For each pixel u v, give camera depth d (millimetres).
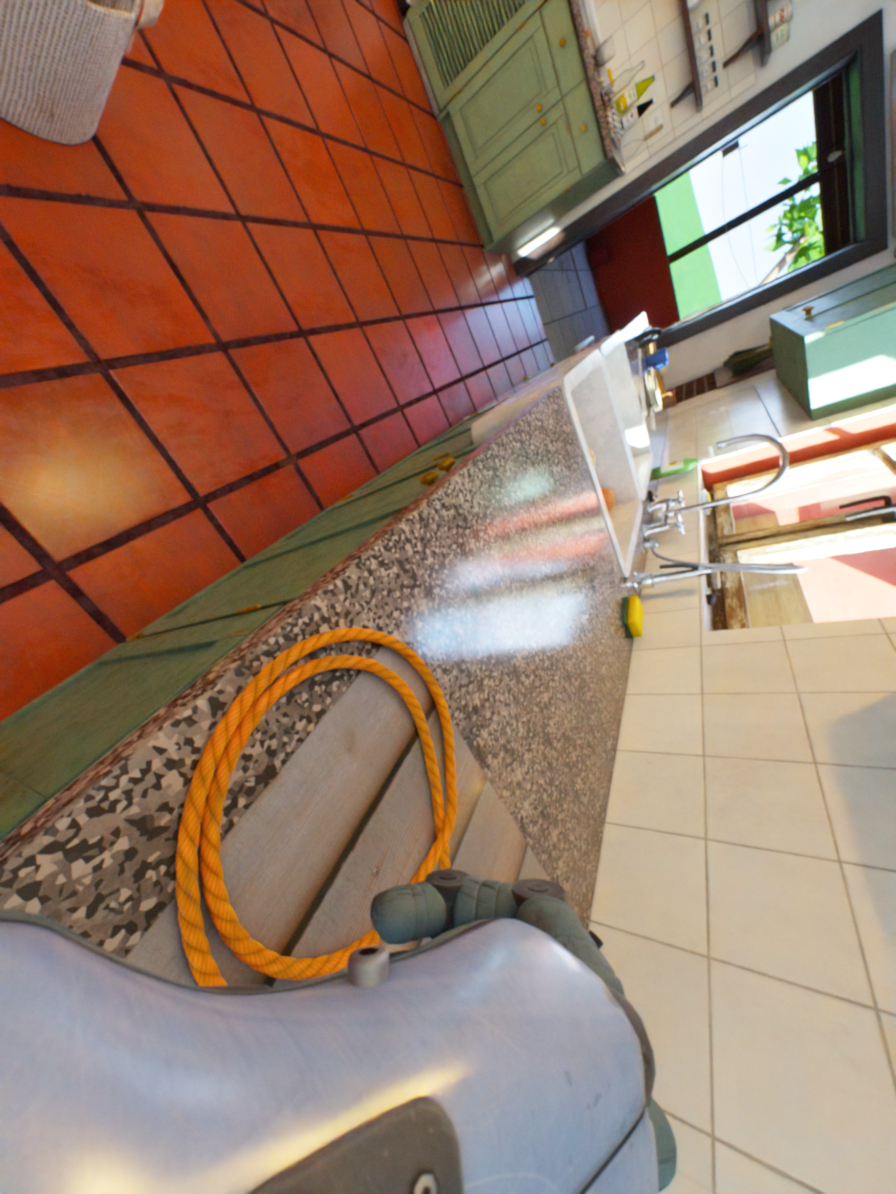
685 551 1296
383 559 372
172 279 1154
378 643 352
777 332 2089
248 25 1511
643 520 1426
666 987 511
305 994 56
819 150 4776
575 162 2489
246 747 253
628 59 2555
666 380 3391
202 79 1325
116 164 1082
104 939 189
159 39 1228
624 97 2581
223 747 233
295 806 270
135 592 976
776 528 1361
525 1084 53
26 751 493
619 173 2749
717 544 1497
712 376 3122
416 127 2425
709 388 2866
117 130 1096
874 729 647
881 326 1454
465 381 2437
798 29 2265
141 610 980
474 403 2487
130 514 991
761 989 476
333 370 1596
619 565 1065
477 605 488
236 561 1181
